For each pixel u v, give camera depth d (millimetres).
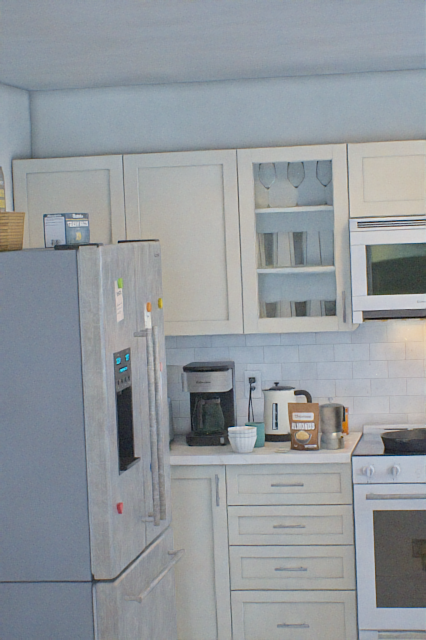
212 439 6418
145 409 5309
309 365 6700
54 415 4815
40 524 4846
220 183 6402
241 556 6195
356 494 6049
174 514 6237
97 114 6790
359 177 6298
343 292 6302
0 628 4891
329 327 6359
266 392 6514
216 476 6151
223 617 6224
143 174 6454
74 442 4810
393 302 6234
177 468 6215
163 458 5284
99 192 6490
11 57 5499
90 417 4796
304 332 6694
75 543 4831
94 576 4828
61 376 4803
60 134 6824
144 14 4537
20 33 4853
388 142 6269
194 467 6203
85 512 4819
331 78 6610
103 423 4790
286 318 6391
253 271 6396
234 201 6390
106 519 4809
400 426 6603
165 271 6466
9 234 4949
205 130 6715
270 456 6118
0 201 5376
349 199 6311
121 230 6478
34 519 4848
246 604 6212
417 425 6591
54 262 4782
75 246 4767
